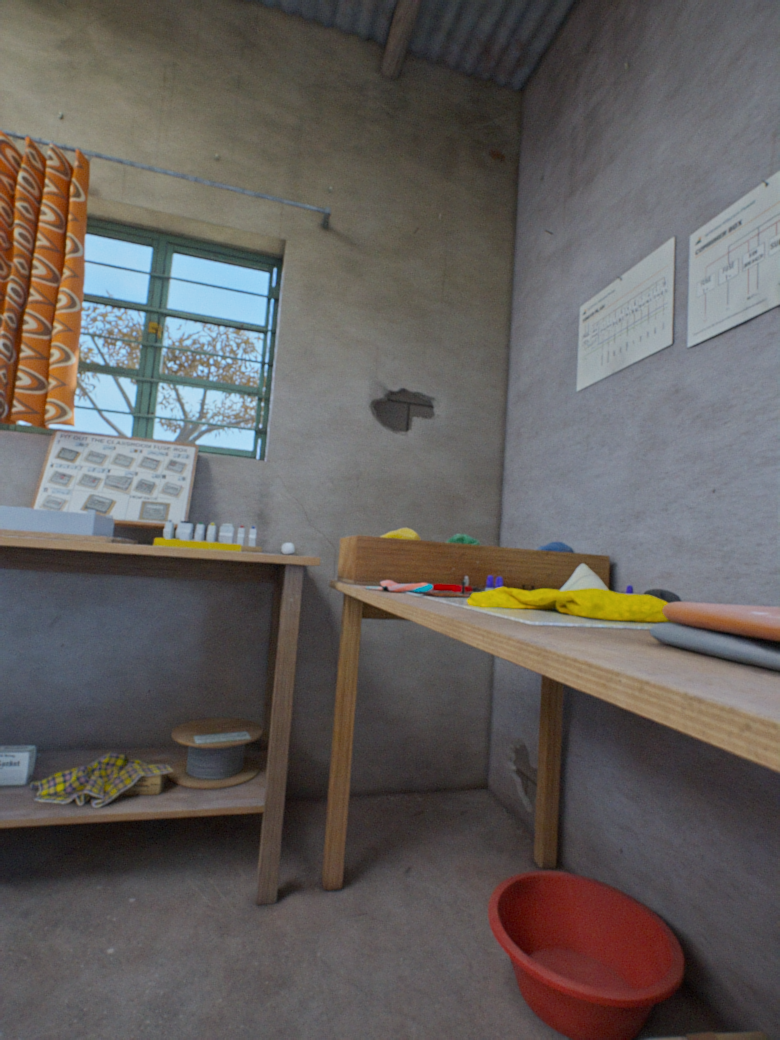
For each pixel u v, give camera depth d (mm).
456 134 2204
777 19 1109
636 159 1518
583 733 1519
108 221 1942
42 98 1781
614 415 1510
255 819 1702
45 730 1666
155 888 1321
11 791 1359
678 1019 1033
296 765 1869
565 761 1589
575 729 1557
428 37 2084
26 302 1703
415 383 2084
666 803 1210
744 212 1140
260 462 1901
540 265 2013
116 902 1259
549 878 1256
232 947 1141
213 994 1017
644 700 296
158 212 1870
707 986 1069
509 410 2162
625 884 1308
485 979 1099
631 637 506
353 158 2073
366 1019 984
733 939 1024
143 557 1714
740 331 1133
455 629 570
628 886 1298
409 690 1999
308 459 1949
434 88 2190
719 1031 1011
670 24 1431
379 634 1982
